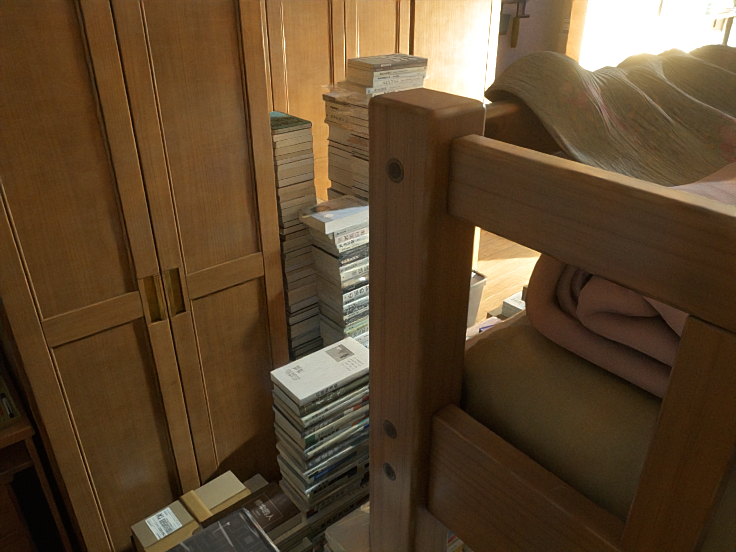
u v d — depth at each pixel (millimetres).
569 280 548
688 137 552
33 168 1314
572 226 363
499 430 556
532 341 573
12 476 1615
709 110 576
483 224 419
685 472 357
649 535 392
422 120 411
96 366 1584
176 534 1739
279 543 1282
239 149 1620
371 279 518
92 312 1515
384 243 487
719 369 321
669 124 554
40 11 1215
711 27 4921
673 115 584
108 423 1670
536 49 7318
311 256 2083
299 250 2042
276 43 2269
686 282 318
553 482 468
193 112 1500
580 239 361
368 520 1046
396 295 496
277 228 1787
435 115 407
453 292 493
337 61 2472
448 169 433
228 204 1660
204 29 1441
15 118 1257
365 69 1831
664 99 593
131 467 1775
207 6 1426
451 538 1032
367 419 1443
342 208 1944
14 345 1441
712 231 299
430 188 431
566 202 361
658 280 330
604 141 520
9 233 1323
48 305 1444
